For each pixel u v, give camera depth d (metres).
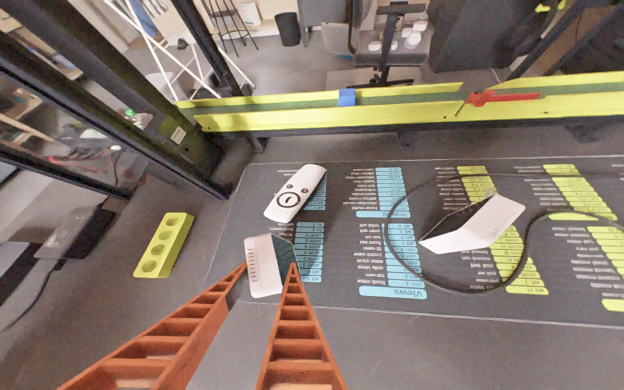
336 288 0.223
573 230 0.231
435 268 0.224
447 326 0.197
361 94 0.304
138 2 1.076
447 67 1.653
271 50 2.347
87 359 0.214
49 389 0.203
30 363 0.218
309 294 0.223
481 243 0.155
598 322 0.184
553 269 0.211
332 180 0.307
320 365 0.085
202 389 0.191
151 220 0.306
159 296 0.242
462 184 0.279
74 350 0.220
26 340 0.231
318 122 0.303
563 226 0.234
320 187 0.302
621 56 0.607
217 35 2.652
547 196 0.256
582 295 0.197
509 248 0.227
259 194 0.307
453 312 0.200
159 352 0.098
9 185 1.498
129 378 0.088
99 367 0.083
